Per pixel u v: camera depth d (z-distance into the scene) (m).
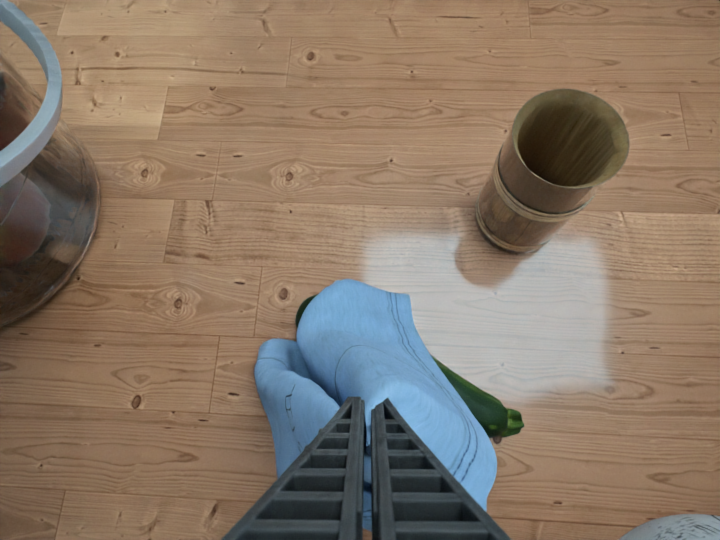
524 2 0.494
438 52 0.480
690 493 0.351
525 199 0.319
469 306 0.401
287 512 0.082
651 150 0.437
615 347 0.385
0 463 0.380
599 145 0.320
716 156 0.432
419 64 0.477
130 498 0.368
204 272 0.421
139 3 0.518
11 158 0.270
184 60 0.492
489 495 0.357
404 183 0.438
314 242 0.425
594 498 0.353
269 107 0.470
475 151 0.445
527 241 0.378
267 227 0.431
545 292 0.401
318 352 0.277
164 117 0.472
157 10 0.514
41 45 0.337
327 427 0.113
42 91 0.488
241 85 0.479
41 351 0.406
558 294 0.400
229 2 0.512
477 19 0.491
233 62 0.488
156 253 0.428
